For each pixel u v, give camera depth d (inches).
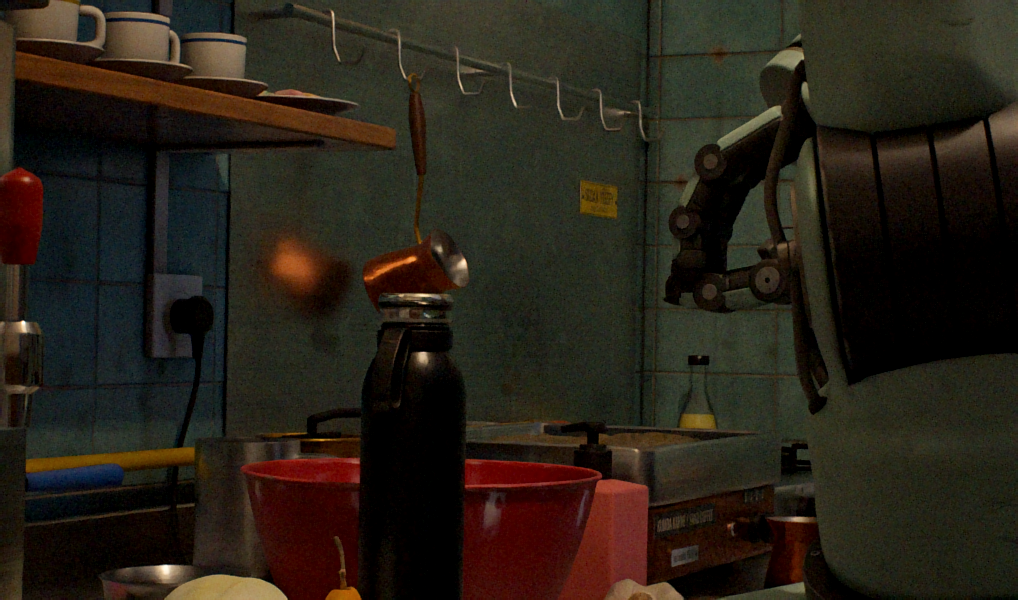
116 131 72.81
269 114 70.12
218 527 68.42
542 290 111.50
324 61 90.17
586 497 60.22
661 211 125.09
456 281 91.91
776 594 39.49
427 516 53.36
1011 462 33.89
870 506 35.13
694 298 49.83
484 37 104.62
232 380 83.81
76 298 74.67
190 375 81.35
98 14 63.36
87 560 74.18
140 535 77.11
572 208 115.06
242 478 68.34
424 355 53.76
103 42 63.47
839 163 34.30
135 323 77.97
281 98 73.98
